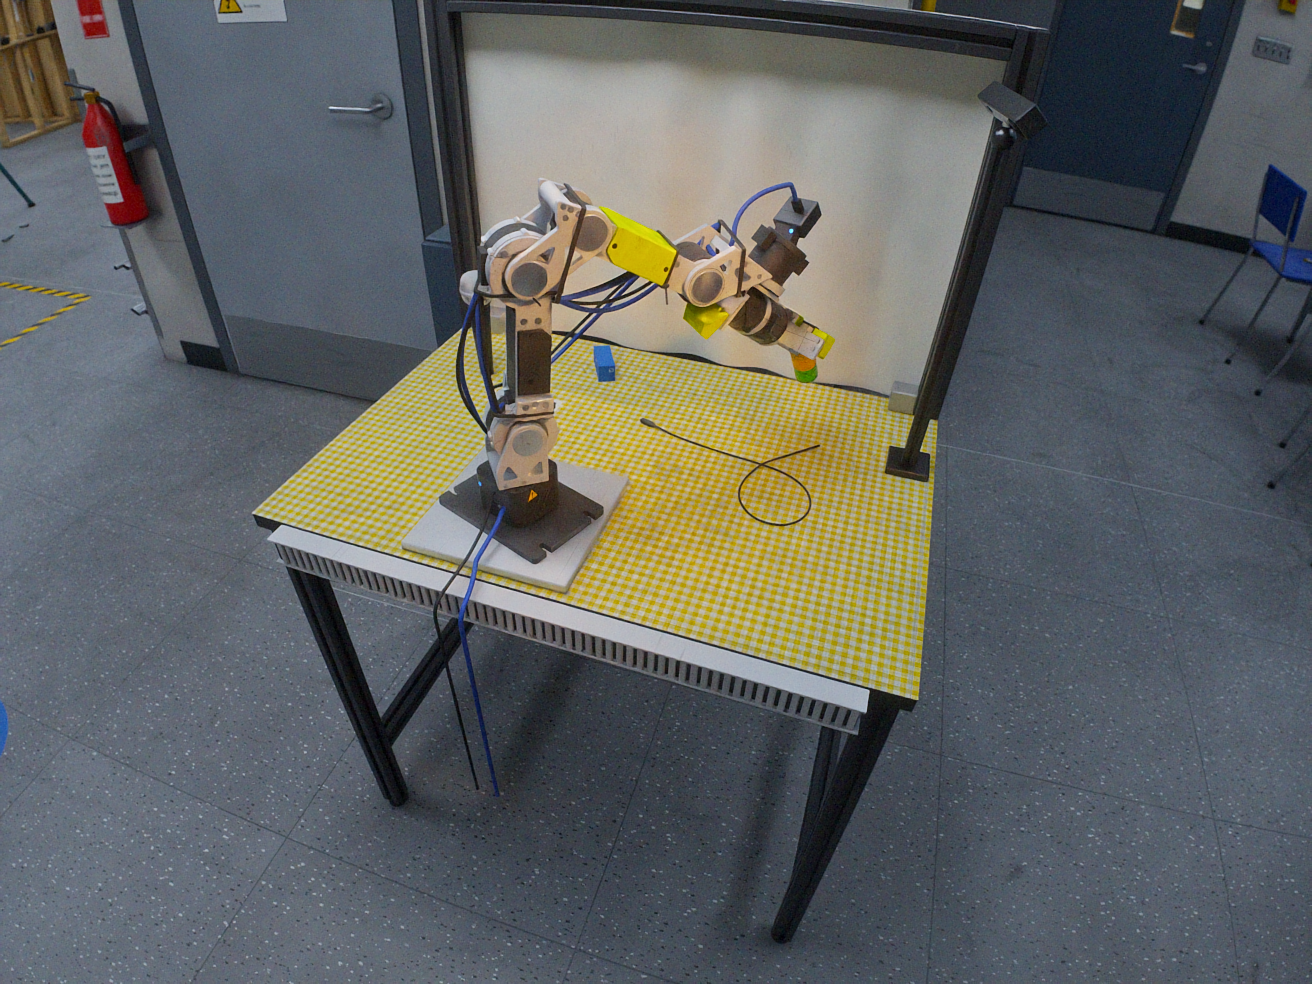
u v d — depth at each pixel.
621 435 1.122
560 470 1.031
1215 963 1.242
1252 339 3.294
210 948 1.239
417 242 2.141
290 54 1.881
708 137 1.081
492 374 1.244
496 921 1.316
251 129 2.060
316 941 1.267
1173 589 2.009
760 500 1.014
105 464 2.298
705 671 0.807
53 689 1.637
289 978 1.214
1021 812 1.500
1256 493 2.365
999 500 2.290
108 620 1.808
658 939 1.302
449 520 0.945
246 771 1.517
